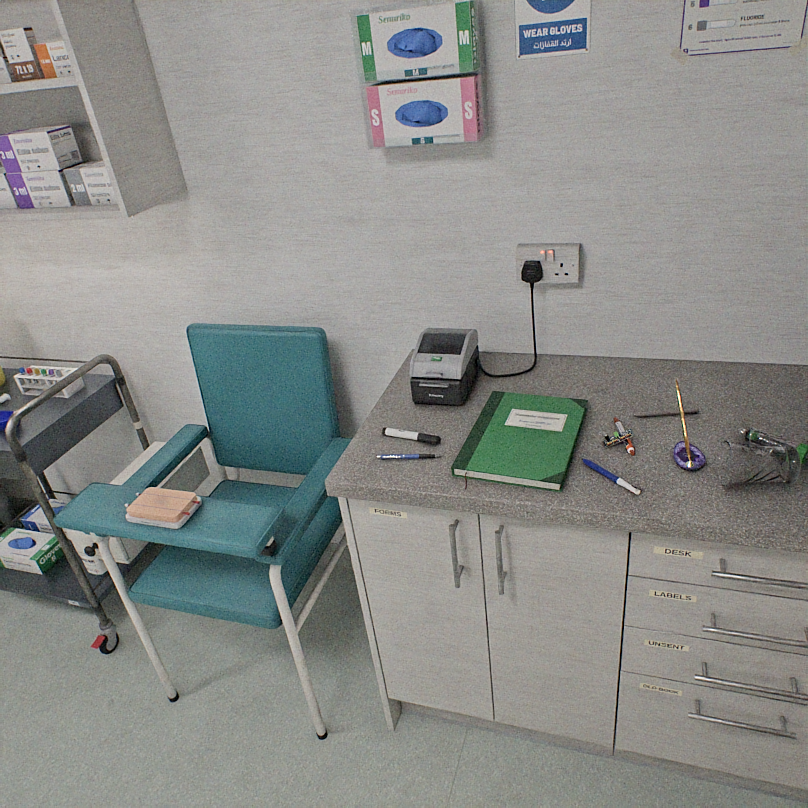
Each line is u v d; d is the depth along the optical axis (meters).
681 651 1.355
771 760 1.442
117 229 1.936
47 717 2.018
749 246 1.438
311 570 1.775
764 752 1.436
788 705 1.343
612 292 1.584
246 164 1.702
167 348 2.122
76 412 2.013
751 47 1.255
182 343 2.091
